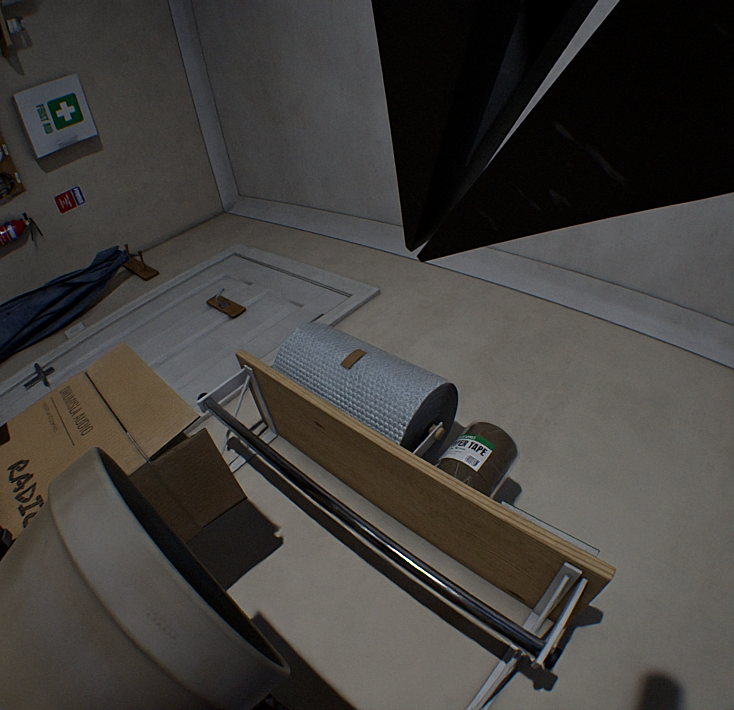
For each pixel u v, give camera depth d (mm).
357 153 1585
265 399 916
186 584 208
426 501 653
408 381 757
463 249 63
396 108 52
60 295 1563
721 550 616
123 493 372
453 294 1386
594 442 864
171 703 198
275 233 2011
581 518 735
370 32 1212
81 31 1406
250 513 843
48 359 1405
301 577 725
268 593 705
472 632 612
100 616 192
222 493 589
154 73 1754
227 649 210
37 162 1531
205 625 206
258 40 1539
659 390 945
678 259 992
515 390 1019
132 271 1912
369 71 1315
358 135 1526
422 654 596
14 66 1269
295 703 553
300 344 890
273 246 1887
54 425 555
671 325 1084
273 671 234
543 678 534
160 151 1966
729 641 493
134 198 1967
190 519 565
